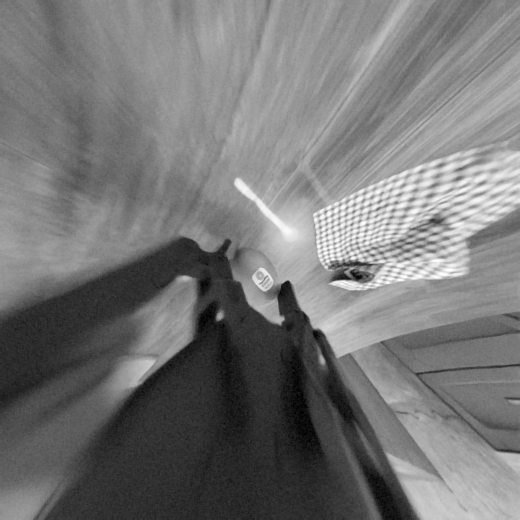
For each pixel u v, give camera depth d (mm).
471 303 379
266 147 170
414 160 201
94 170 173
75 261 227
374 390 989
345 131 174
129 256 229
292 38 142
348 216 228
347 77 156
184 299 296
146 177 176
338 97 160
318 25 142
